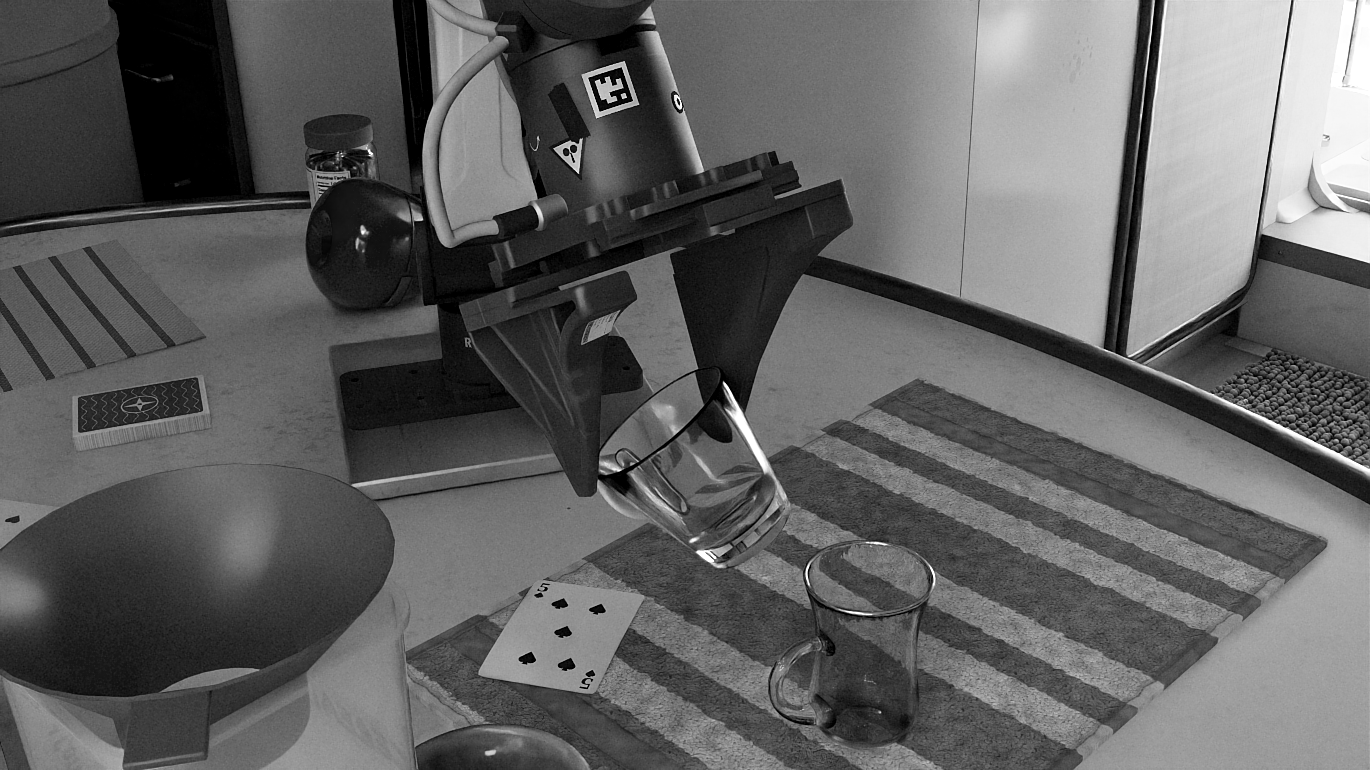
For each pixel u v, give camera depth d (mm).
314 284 1243
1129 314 2348
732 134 1861
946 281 1990
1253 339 2725
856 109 1804
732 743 721
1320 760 704
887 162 1845
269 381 1085
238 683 427
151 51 2300
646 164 526
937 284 1977
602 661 777
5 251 1327
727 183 515
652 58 532
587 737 727
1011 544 868
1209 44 2266
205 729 408
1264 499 911
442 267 933
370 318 1179
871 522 892
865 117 1811
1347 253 2550
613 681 765
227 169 2238
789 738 723
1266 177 2552
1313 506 903
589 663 776
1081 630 793
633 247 553
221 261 1293
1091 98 2105
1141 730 727
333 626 487
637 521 906
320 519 521
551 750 643
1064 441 973
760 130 1836
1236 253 2567
